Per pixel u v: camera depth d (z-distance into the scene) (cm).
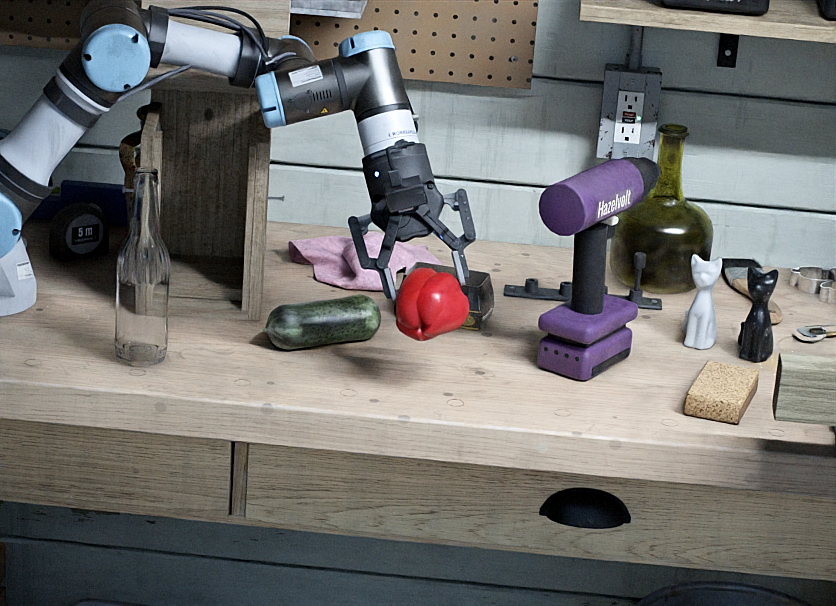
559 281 297.2
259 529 329.5
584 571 327.9
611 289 295.8
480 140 306.0
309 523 265.0
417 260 297.3
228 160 284.7
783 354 243.8
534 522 262.7
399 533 264.6
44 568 334.6
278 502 264.4
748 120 302.2
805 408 242.3
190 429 255.7
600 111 303.3
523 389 263.0
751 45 298.5
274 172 309.9
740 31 273.6
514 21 297.2
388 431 253.9
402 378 263.6
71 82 253.9
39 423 263.1
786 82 299.9
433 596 331.2
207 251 289.0
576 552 265.3
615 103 298.3
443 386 262.2
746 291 295.9
